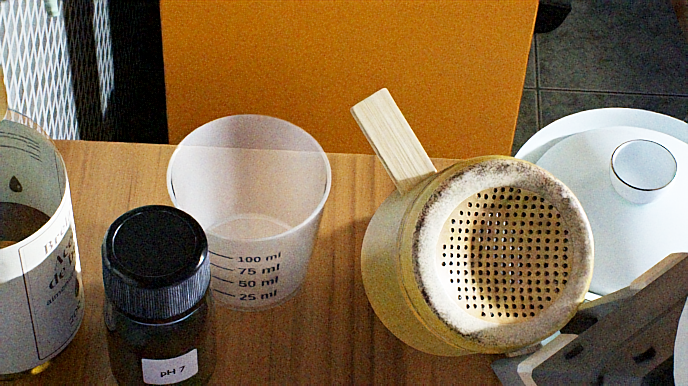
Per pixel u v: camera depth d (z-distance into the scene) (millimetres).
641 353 438
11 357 669
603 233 653
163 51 1332
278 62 1336
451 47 1315
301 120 1390
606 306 547
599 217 656
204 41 1320
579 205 559
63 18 1322
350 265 735
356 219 750
